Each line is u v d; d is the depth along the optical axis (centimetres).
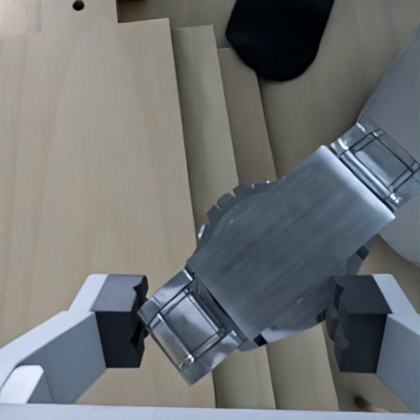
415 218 25.5
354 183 7.6
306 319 10.8
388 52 37.5
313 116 36.2
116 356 9.5
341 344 9.2
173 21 37.9
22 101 29.8
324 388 28.6
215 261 7.5
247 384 27.5
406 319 8.3
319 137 35.9
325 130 36.0
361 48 37.5
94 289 9.7
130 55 30.6
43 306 27.1
